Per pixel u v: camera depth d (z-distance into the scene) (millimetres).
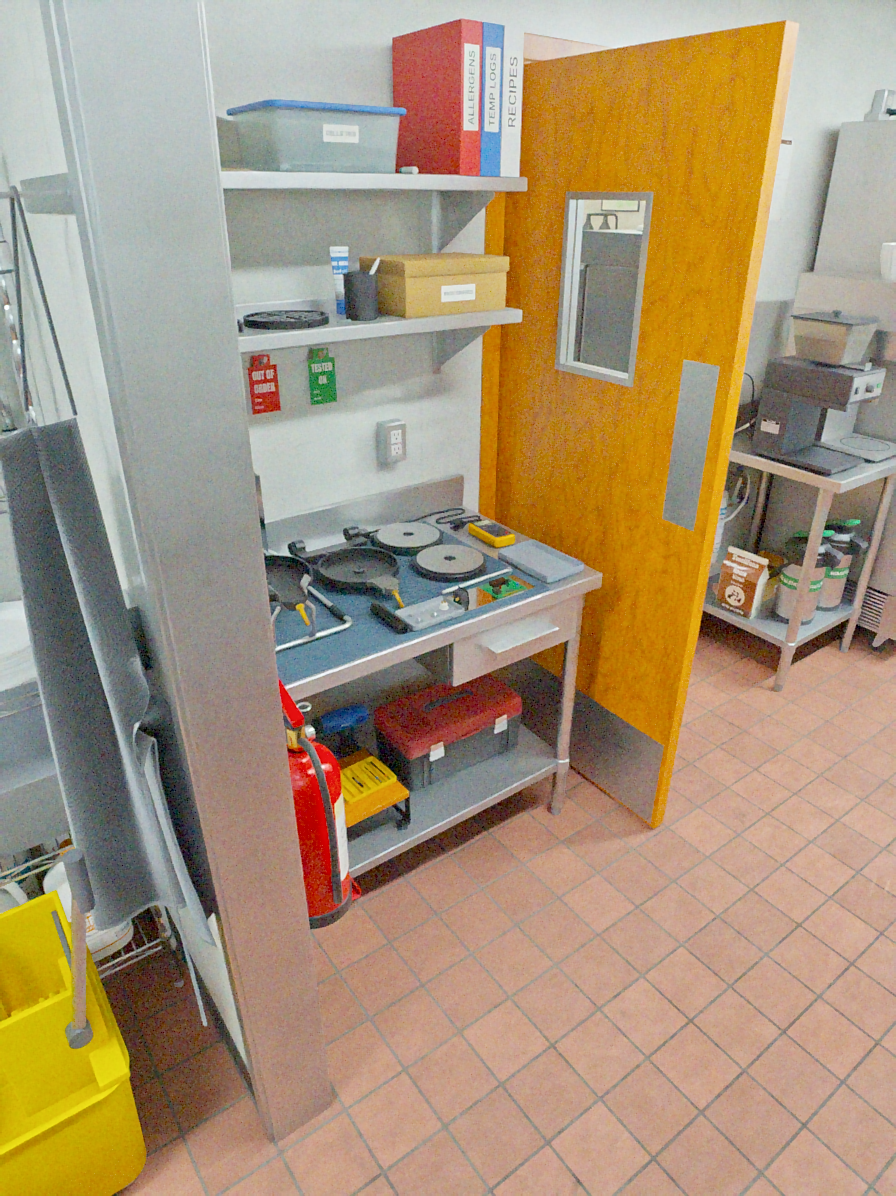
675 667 2067
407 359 2105
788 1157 1510
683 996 1838
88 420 1058
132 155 739
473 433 2344
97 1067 1264
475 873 2182
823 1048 1715
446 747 2157
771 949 1953
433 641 1705
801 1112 1589
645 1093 1631
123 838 1206
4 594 1712
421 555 1999
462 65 1577
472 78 1601
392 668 2519
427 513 2326
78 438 912
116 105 715
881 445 2830
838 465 2612
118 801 1177
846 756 2642
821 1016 1785
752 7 2347
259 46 1588
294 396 1950
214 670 1023
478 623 1769
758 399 3158
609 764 2406
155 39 712
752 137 1495
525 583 1907
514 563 2001
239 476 939
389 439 2115
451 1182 1475
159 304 808
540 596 1864
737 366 1686
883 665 3163
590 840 2297
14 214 822
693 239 1668
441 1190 1463
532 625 1906
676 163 1647
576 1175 1487
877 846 2268
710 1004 1818
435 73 1645
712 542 1898
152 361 827
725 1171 1489
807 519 3286
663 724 2164
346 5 1656
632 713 2257
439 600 1815
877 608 3139
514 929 2013
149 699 1038
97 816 1144
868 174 2701
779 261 2913
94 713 1086
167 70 728
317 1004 1452
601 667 2313
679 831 2329
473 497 2444
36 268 830
